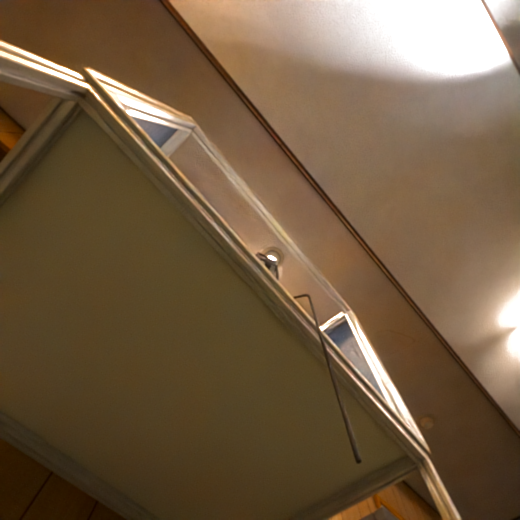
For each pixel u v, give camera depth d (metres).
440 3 1.555
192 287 0.659
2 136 1.829
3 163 0.539
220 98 1.985
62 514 0.896
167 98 1.985
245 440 0.818
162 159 0.567
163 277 0.651
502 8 1.818
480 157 1.816
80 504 0.945
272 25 1.588
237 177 1.313
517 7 1.816
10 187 0.564
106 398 0.767
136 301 0.671
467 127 1.759
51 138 0.534
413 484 3.282
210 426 0.800
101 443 0.822
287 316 0.656
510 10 1.821
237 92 1.925
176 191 0.556
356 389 0.725
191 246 0.626
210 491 0.889
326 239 2.320
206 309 0.678
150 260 0.637
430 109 1.726
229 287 0.659
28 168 0.561
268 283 0.631
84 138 0.554
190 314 0.682
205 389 0.757
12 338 0.705
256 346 0.712
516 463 3.168
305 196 2.206
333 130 1.764
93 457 0.841
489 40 1.611
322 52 1.630
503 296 2.140
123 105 0.570
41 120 0.514
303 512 0.916
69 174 0.576
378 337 2.628
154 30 1.856
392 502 2.707
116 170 0.574
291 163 2.127
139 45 1.883
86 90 0.498
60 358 0.724
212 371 0.738
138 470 0.859
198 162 2.124
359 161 1.824
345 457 0.840
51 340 0.707
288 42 1.614
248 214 2.253
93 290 0.662
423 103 1.715
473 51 1.628
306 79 1.674
